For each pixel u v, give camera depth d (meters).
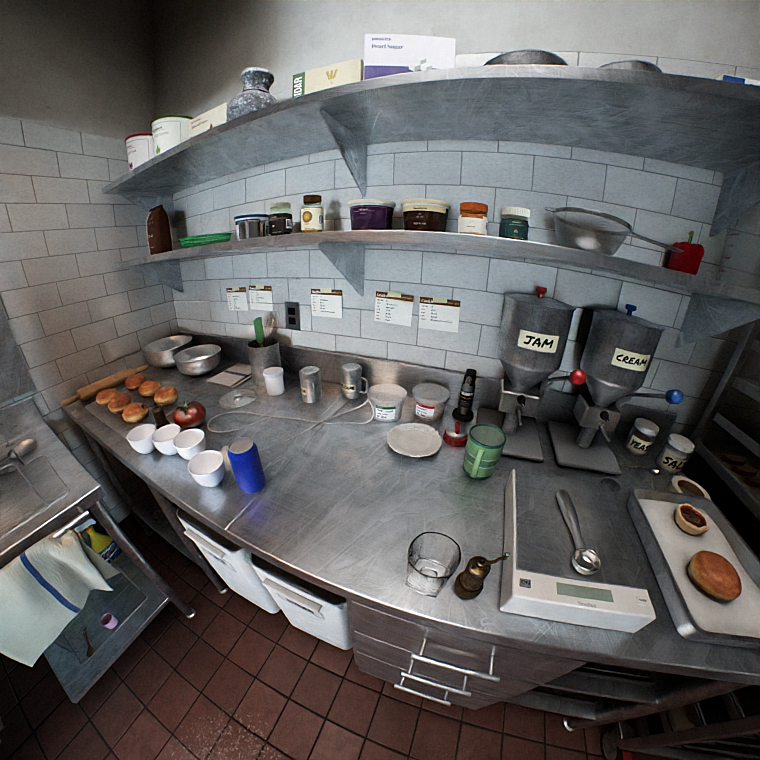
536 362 0.599
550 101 0.370
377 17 0.521
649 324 0.479
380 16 0.518
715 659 0.215
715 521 0.399
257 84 0.556
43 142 0.566
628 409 0.720
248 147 0.667
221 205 0.975
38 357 0.737
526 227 0.546
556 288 0.706
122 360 1.095
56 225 0.698
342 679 0.773
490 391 0.880
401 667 0.541
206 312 1.244
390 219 0.654
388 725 0.634
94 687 0.575
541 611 0.319
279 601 0.746
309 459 0.693
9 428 0.646
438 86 0.387
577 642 0.288
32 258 0.654
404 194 0.751
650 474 0.594
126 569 0.860
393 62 0.415
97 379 0.987
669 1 0.290
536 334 0.575
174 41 0.704
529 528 0.425
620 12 0.340
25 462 0.571
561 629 0.310
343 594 0.407
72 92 0.578
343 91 0.426
